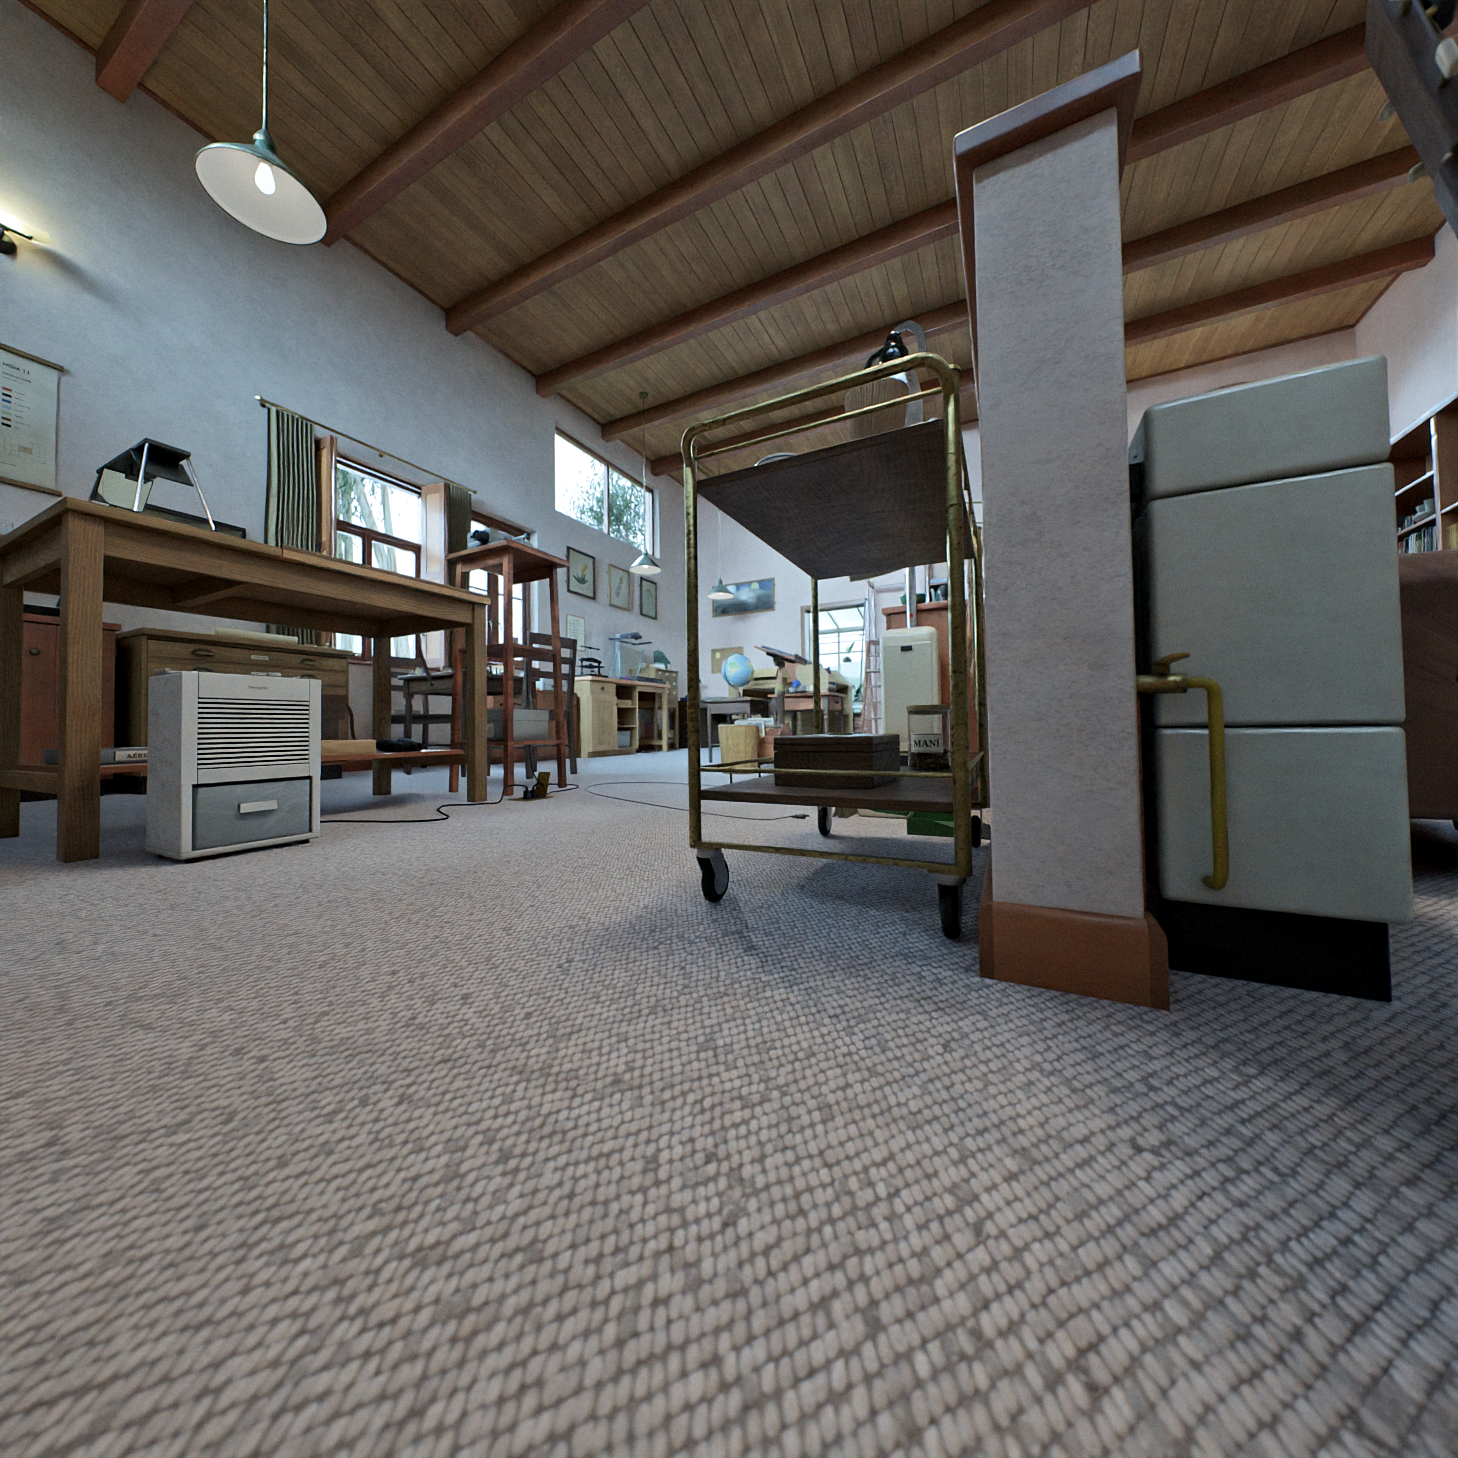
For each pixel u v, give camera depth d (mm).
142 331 3429
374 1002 625
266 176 2046
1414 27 409
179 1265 318
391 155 3811
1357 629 587
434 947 782
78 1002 635
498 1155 397
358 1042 544
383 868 1243
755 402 6900
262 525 3959
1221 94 3512
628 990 645
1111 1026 553
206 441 3692
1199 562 649
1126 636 616
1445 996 603
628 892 1033
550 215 4356
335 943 802
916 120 3711
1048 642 651
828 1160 388
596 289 5095
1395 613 575
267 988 663
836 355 5848
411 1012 601
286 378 4116
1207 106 3544
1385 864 575
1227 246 4732
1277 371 5968
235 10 3097
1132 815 611
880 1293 296
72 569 1361
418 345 5060
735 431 7569
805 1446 234
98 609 1398
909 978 665
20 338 3000
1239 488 634
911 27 3216
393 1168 386
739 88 3514
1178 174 4104
